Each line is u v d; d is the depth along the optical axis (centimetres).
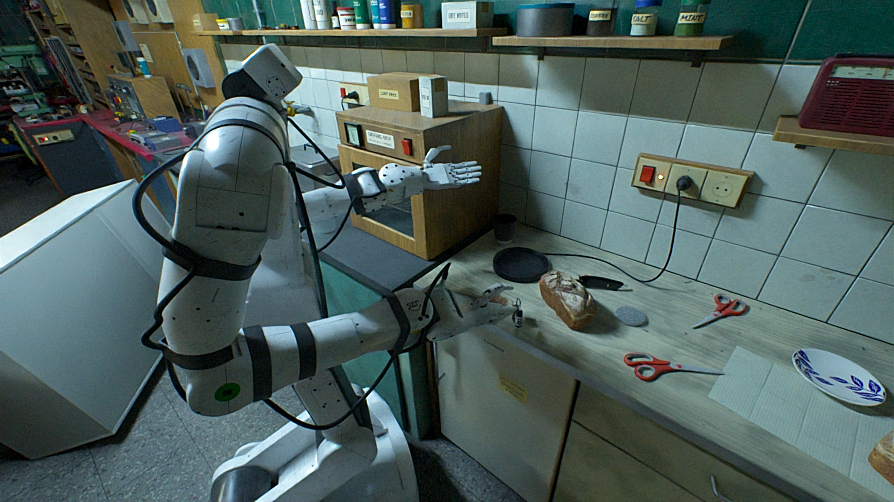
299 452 113.0
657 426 78.7
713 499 77.2
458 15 112.2
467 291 110.5
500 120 131.7
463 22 112.2
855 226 85.2
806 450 68.3
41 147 355.8
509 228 128.0
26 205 381.7
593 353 89.1
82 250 167.7
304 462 110.3
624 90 104.0
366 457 99.7
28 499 142.1
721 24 85.8
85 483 146.7
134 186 210.1
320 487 98.4
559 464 116.1
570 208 130.3
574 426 95.9
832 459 66.8
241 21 205.5
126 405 166.2
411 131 106.2
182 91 325.1
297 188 58.2
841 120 70.7
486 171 135.1
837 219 86.6
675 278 114.1
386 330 62.9
